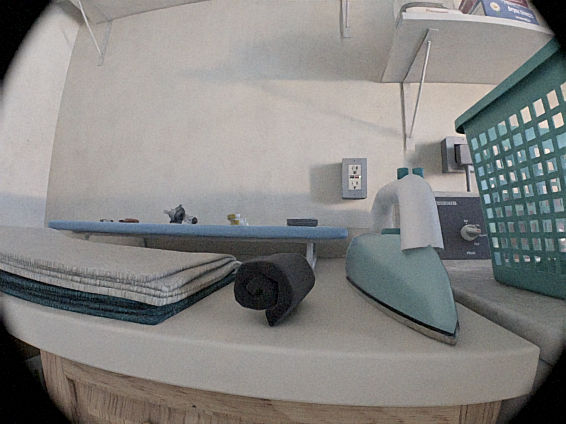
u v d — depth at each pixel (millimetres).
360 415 196
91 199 923
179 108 912
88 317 208
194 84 915
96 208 916
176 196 878
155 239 850
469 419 183
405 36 608
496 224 360
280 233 482
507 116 315
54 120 977
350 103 835
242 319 232
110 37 999
